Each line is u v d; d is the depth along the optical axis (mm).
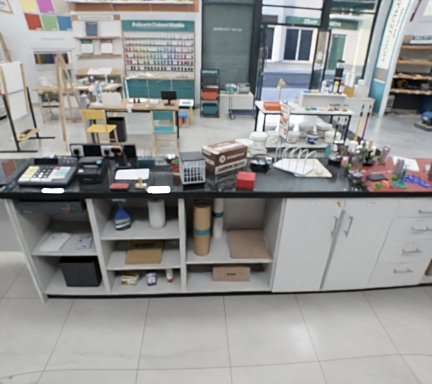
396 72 8406
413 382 1834
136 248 2305
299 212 1989
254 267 2567
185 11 7373
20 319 2127
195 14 7423
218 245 2359
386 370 1879
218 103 7822
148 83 7782
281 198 1992
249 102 7861
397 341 2065
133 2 6960
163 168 2158
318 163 2299
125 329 2112
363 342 2059
